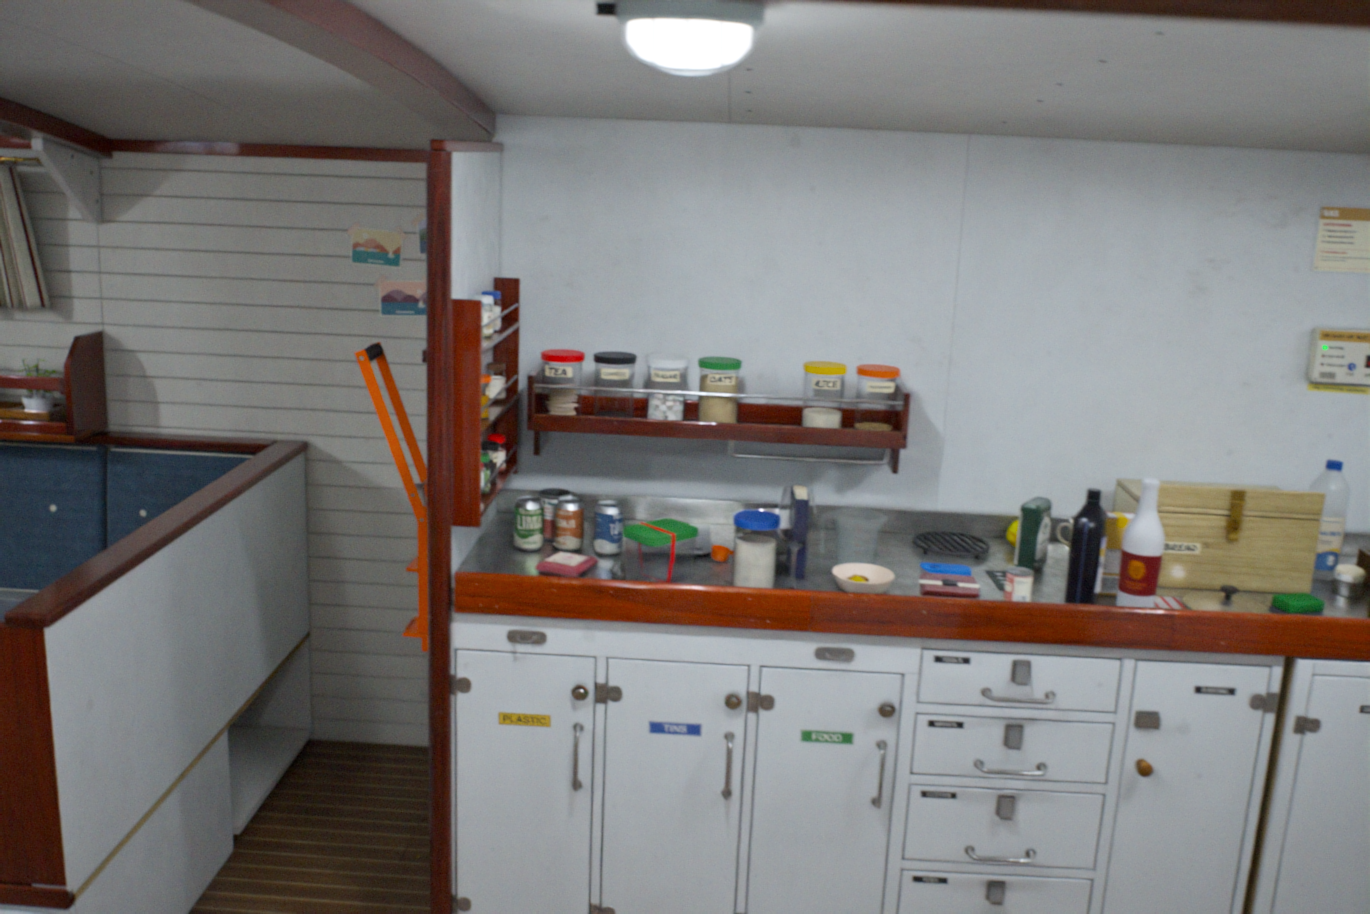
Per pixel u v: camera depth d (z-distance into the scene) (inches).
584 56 88.24
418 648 151.86
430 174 94.59
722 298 119.33
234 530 126.72
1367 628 99.27
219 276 142.88
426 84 90.56
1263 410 119.42
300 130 130.34
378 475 147.25
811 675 102.99
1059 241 116.80
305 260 142.05
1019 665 101.70
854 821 105.72
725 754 104.87
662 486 123.64
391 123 124.26
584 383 121.72
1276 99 91.35
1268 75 82.10
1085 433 120.67
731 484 123.30
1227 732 102.55
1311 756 101.87
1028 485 122.03
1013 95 95.93
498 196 117.30
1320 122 100.20
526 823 107.08
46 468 145.80
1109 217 116.11
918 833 105.71
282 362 144.78
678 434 112.46
